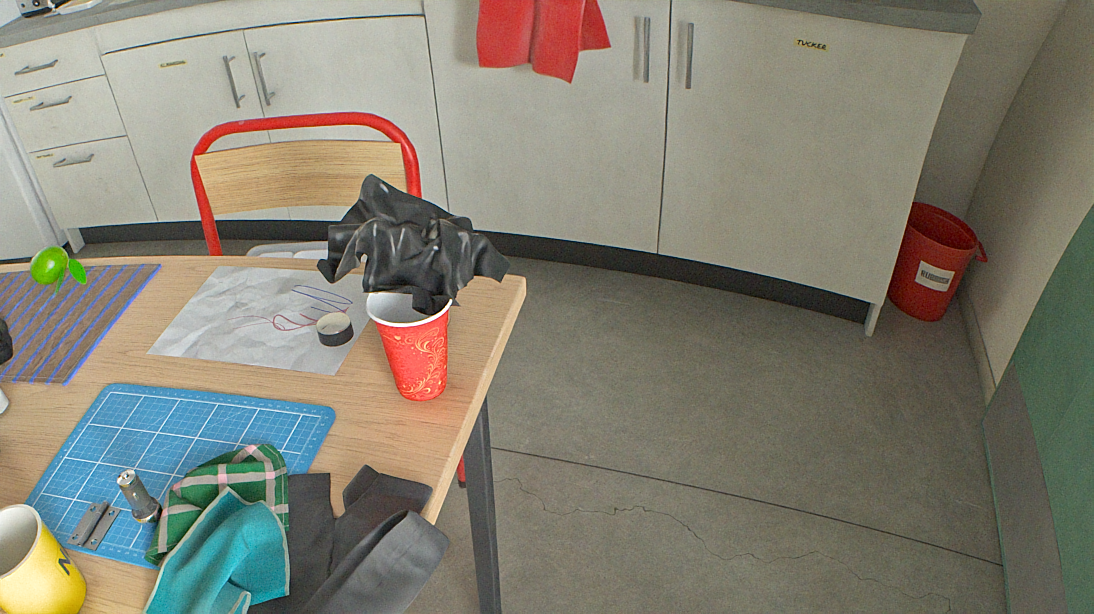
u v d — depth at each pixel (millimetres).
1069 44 1272
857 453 1609
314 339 835
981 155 1634
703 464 1629
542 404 1763
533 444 1702
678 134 1526
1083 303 1081
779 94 1334
